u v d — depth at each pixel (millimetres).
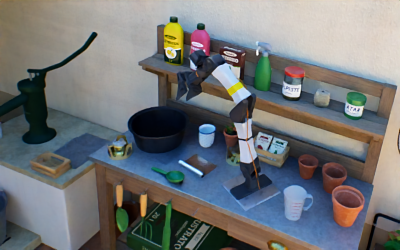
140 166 1834
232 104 2153
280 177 1882
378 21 1704
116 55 2338
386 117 1776
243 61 1907
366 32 1740
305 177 1885
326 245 1550
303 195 1789
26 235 2336
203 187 1756
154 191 1820
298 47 1887
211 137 1996
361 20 1730
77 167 2200
